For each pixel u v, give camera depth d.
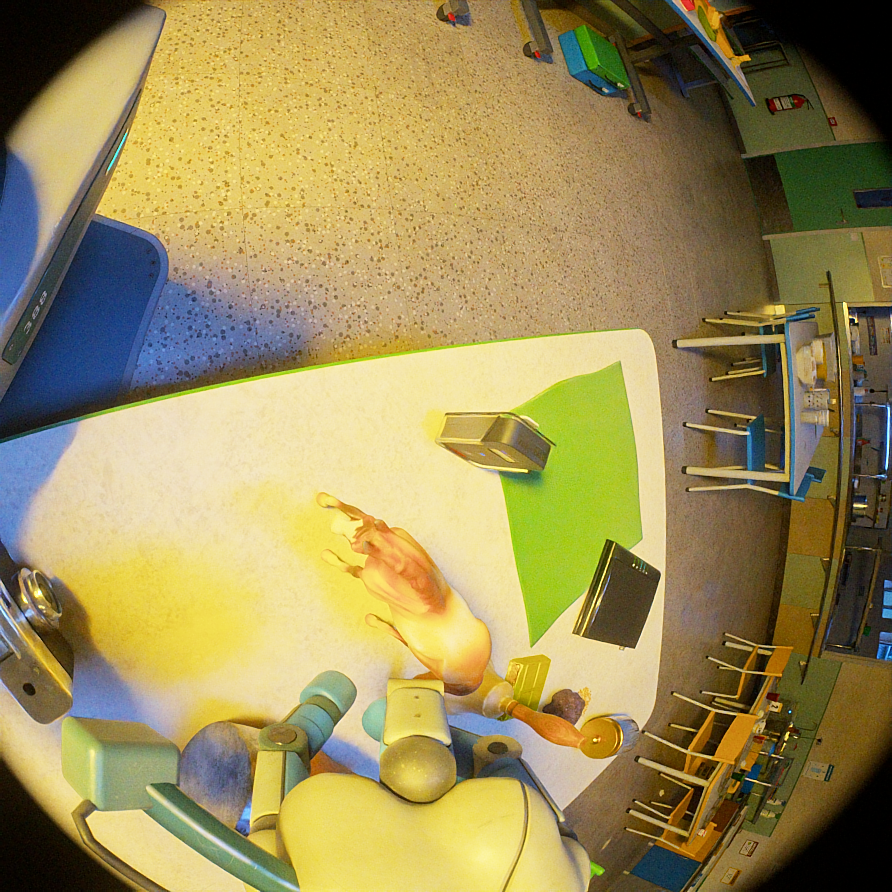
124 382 0.571
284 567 0.352
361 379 0.389
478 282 1.328
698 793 3.580
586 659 0.636
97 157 0.165
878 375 4.815
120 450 0.269
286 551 0.353
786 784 3.498
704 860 2.647
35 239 0.151
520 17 1.434
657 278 2.071
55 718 0.173
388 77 1.077
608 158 1.808
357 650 0.395
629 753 2.300
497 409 0.489
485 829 0.089
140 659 0.274
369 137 1.064
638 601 0.670
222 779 0.236
